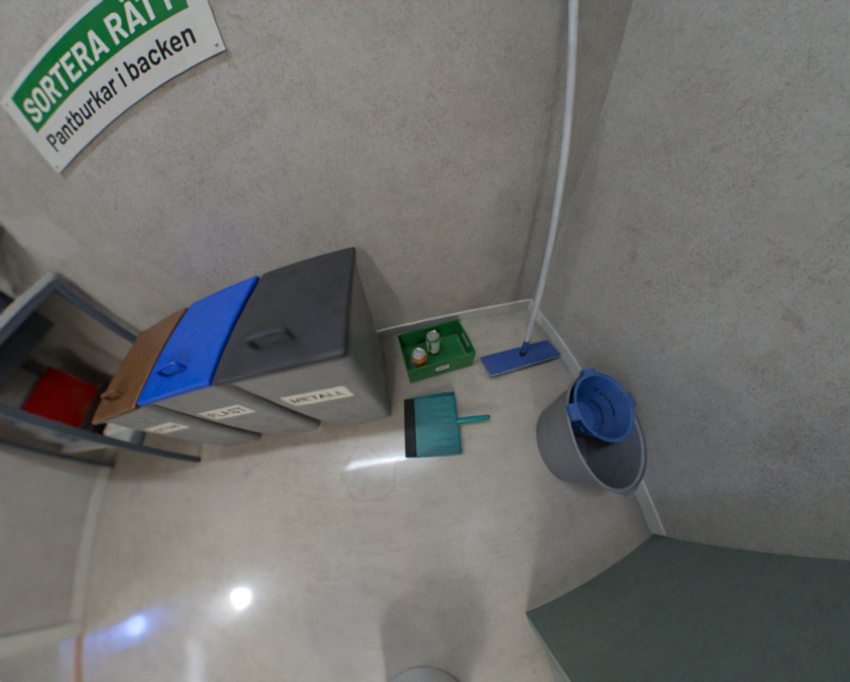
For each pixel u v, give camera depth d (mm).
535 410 751
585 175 473
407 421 764
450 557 495
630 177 345
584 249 601
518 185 514
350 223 523
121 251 283
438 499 603
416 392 834
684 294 320
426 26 173
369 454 701
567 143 319
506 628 348
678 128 182
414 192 492
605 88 258
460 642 336
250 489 613
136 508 480
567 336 821
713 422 278
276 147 304
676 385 378
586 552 442
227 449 703
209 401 363
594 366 694
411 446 708
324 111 277
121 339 473
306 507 589
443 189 499
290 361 302
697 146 169
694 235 256
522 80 269
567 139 312
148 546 397
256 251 491
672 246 316
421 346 950
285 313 373
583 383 535
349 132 329
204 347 343
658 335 416
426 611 400
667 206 290
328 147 343
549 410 638
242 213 391
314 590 428
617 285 516
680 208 263
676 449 377
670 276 344
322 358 304
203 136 218
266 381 342
